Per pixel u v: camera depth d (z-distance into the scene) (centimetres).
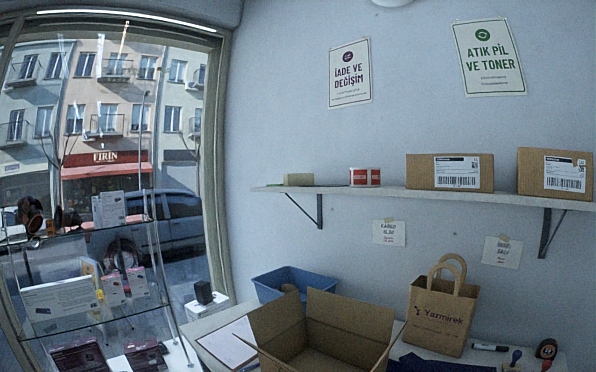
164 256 386.5
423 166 54.2
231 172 146.6
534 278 52.4
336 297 61.4
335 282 94.5
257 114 123.7
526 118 49.4
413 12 63.4
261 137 123.1
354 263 94.8
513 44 45.5
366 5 74.0
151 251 110.1
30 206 43.8
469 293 62.7
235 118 138.7
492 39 49.4
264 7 113.3
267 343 54.4
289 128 108.9
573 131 39.8
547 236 49.1
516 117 51.4
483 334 63.4
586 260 40.2
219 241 155.7
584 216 40.6
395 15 68.0
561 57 36.0
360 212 90.4
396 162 78.9
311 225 107.0
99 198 79.2
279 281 109.1
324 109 94.9
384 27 71.9
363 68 80.7
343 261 98.2
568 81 37.0
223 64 139.0
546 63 40.3
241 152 136.9
